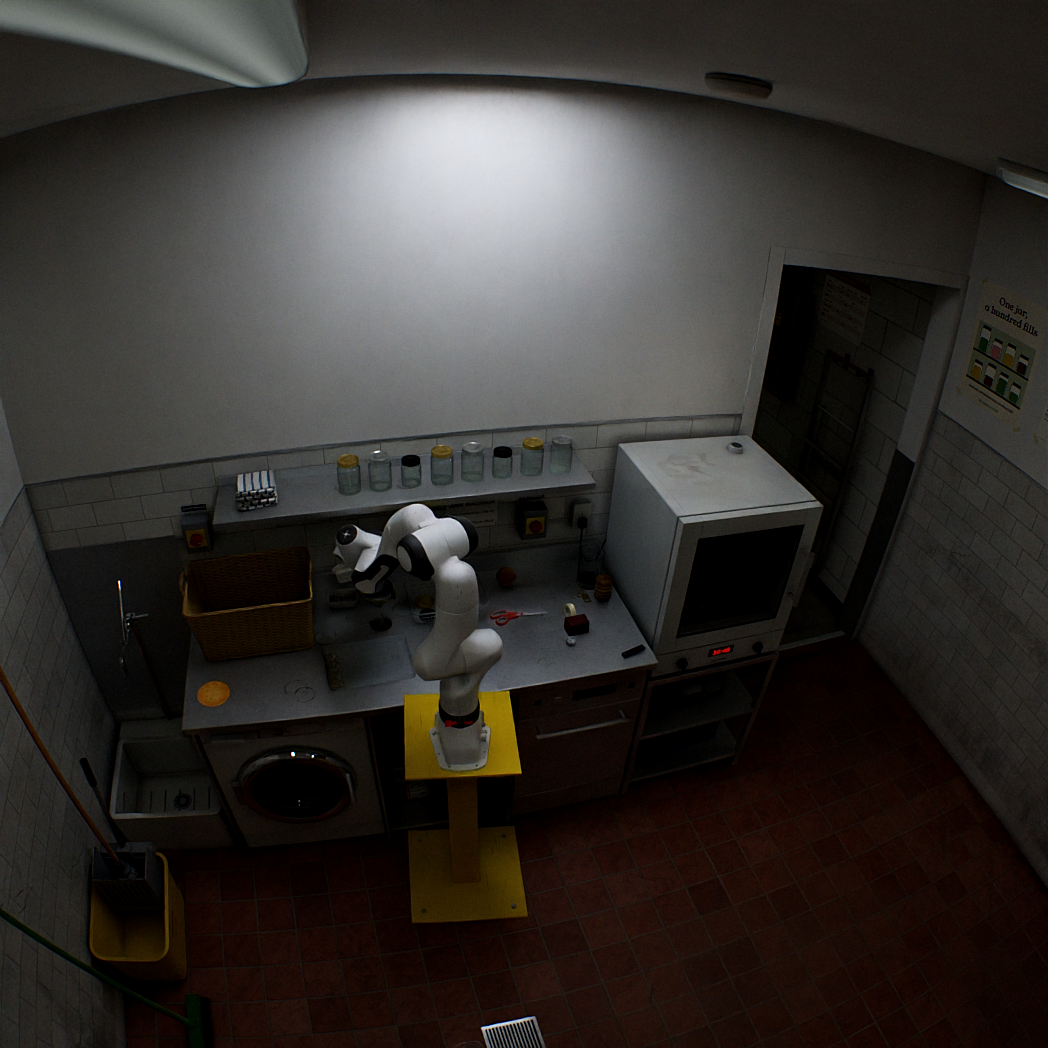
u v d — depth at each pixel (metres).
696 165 2.179
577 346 2.455
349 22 0.655
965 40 0.338
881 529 3.603
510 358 2.411
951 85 0.551
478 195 2.062
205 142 1.708
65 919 1.689
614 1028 2.081
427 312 2.236
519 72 1.692
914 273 2.649
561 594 2.763
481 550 2.818
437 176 1.992
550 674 2.399
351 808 2.604
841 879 2.607
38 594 2.123
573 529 2.846
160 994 1.955
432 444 2.504
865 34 0.437
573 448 2.674
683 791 3.044
